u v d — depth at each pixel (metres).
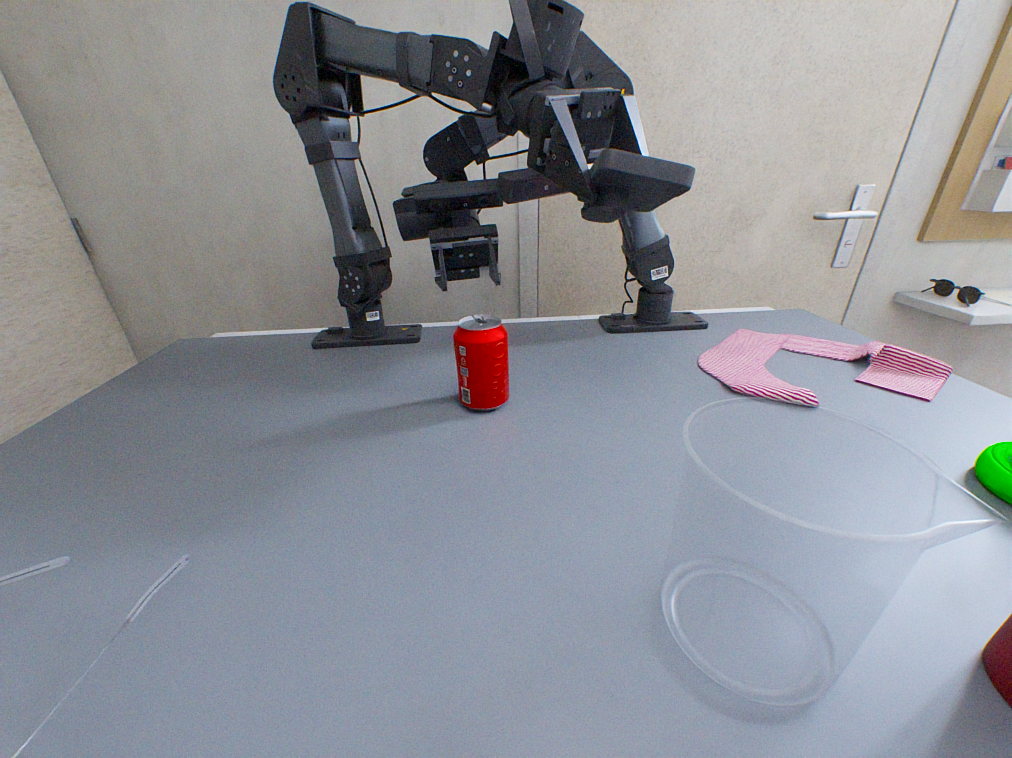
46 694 0.253
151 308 1.029
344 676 0.257
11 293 0.794
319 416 0.531
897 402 0.525
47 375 0.852
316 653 0.270
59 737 0.233
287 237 0.971
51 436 0.506
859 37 0.852
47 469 0.449
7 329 0.785
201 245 0.969
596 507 0.378
